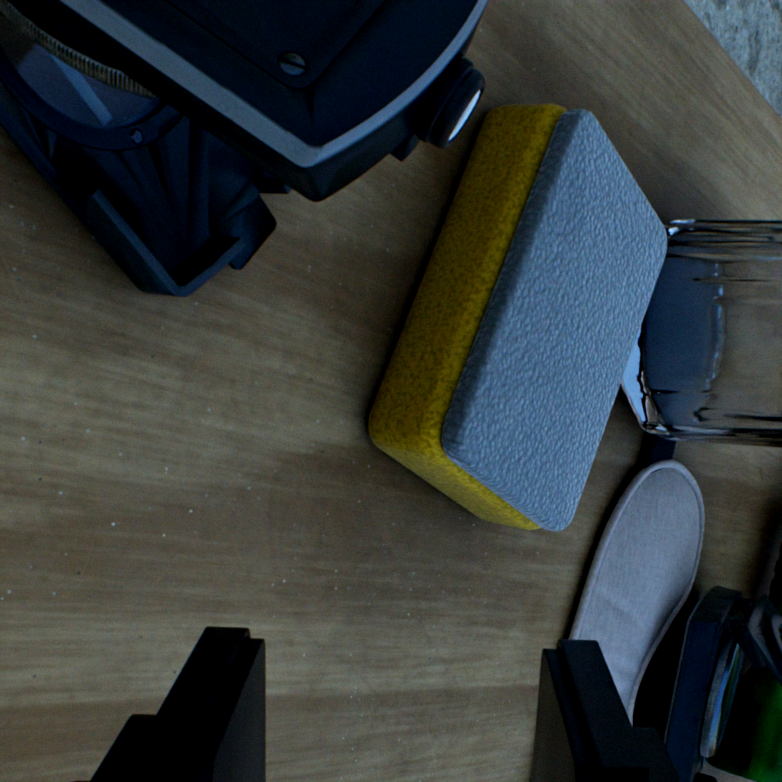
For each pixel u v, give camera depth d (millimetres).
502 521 331
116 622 240
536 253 286
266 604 277
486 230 290
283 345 264
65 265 213
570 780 116
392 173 282
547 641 396
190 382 243
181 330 238
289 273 260
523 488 304
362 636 310
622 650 425
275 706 287
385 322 291
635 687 455
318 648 296
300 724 296
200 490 252
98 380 224
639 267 332
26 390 212
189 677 123
